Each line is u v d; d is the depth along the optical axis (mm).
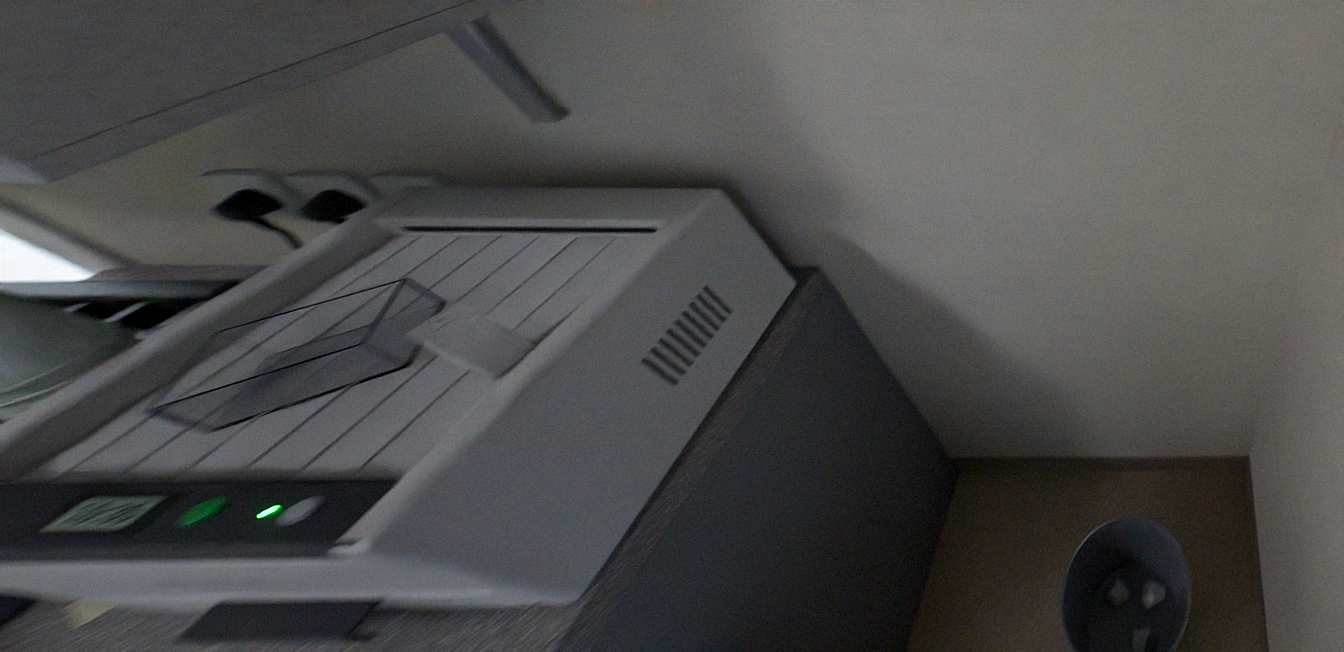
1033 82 623
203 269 800
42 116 305
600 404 522
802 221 772
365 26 427
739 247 688
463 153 679
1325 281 710
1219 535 1305
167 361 483
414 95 621
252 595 457
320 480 401
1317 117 663
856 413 938
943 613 1174
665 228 605
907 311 927
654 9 556
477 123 649
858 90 626
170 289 701
